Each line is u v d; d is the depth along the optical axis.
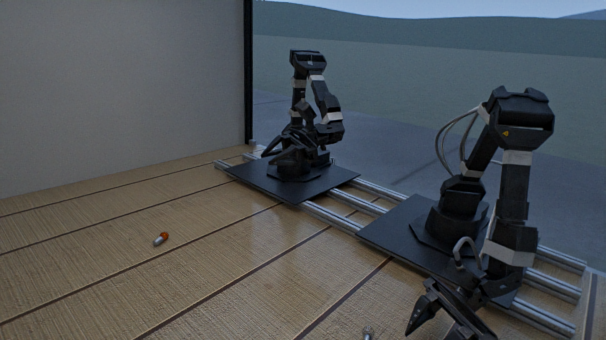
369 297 0.743
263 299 0.717
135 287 0.726
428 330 0.670
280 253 0.869
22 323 0.626
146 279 0.750
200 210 1.046
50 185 1.118
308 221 1.027
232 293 0.727
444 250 0.852
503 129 0.618
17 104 0.994
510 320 0.710
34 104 1.023
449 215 0.872
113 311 0.663
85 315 0.650
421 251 0.856
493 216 0.677
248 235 0.936
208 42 1.381
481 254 0.654
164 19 1.226
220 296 0.717
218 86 1.478
